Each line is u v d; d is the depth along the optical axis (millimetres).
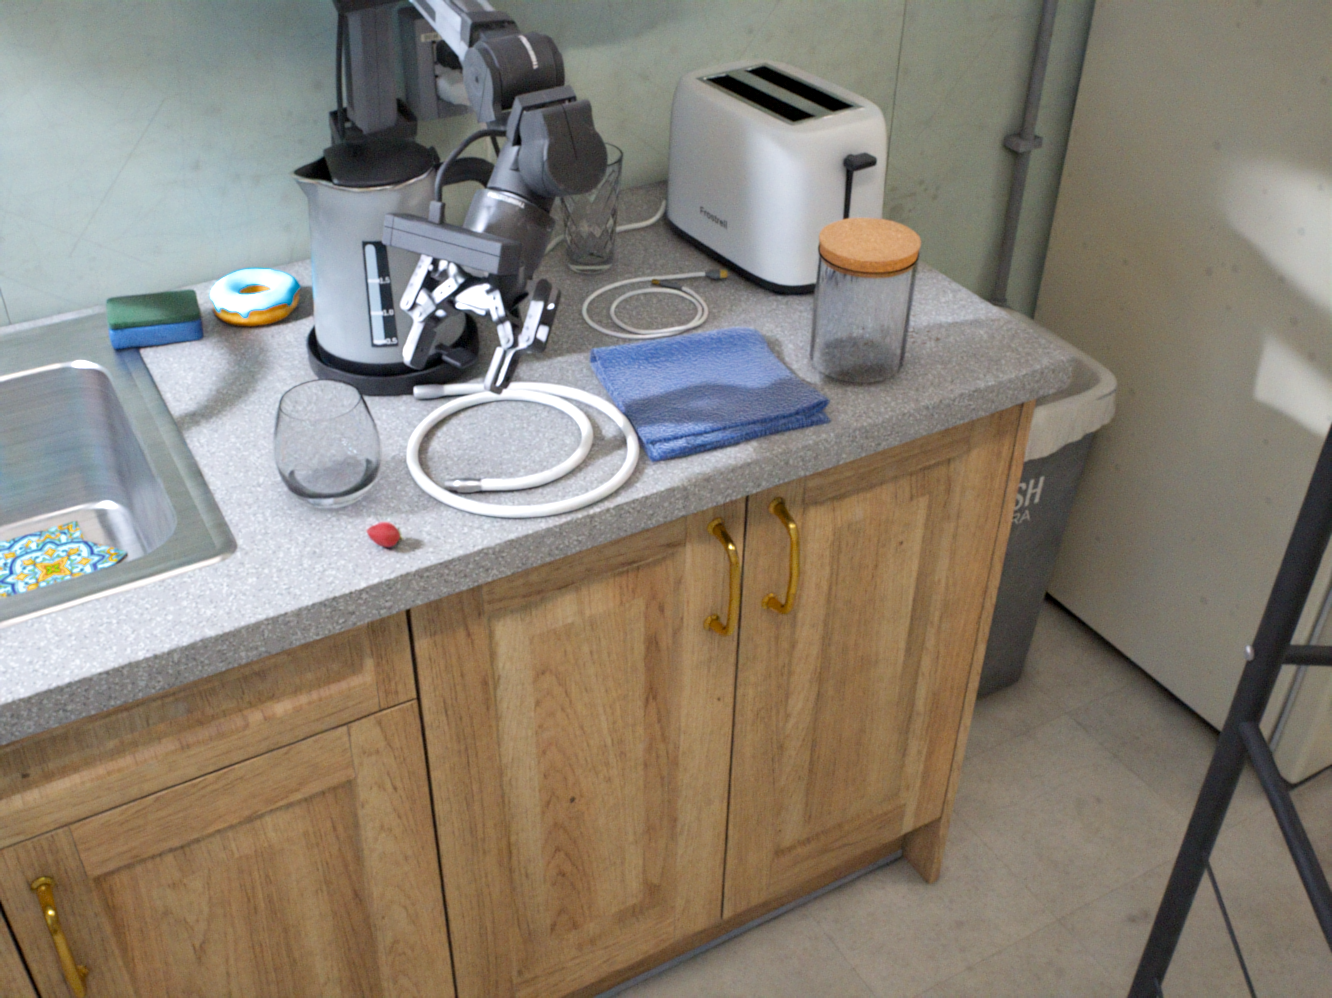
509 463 1285
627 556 1331
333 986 1455
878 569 1542
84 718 1119
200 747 1194
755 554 1423
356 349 1368
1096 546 2333
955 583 1629
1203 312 1989
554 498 1239
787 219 1502
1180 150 1944
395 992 1511
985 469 1541
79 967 1257
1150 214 2025
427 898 1453
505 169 1168
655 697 1472
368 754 1299
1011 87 2056
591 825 1529
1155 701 2307
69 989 1268
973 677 1759
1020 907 1967
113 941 1266
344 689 1243
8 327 1503
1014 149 2090
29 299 1505
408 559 1167
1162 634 2252
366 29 1401
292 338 1481
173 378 1413
